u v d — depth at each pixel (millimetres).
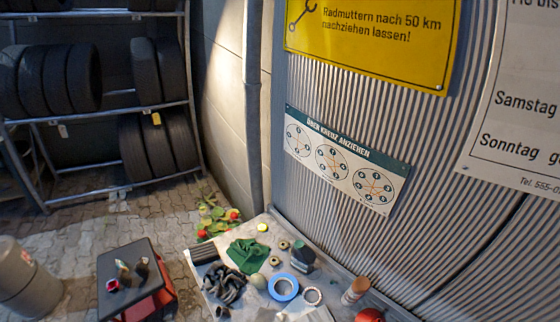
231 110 1109
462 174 266
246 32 690
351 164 465
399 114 387
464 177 262
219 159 1444
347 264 439
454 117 300
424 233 287
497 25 248
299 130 615
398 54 388
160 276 403
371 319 215
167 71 1334
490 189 214
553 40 172
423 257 266
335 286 365
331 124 525
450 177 283
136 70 1162
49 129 879
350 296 277
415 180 338
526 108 197
